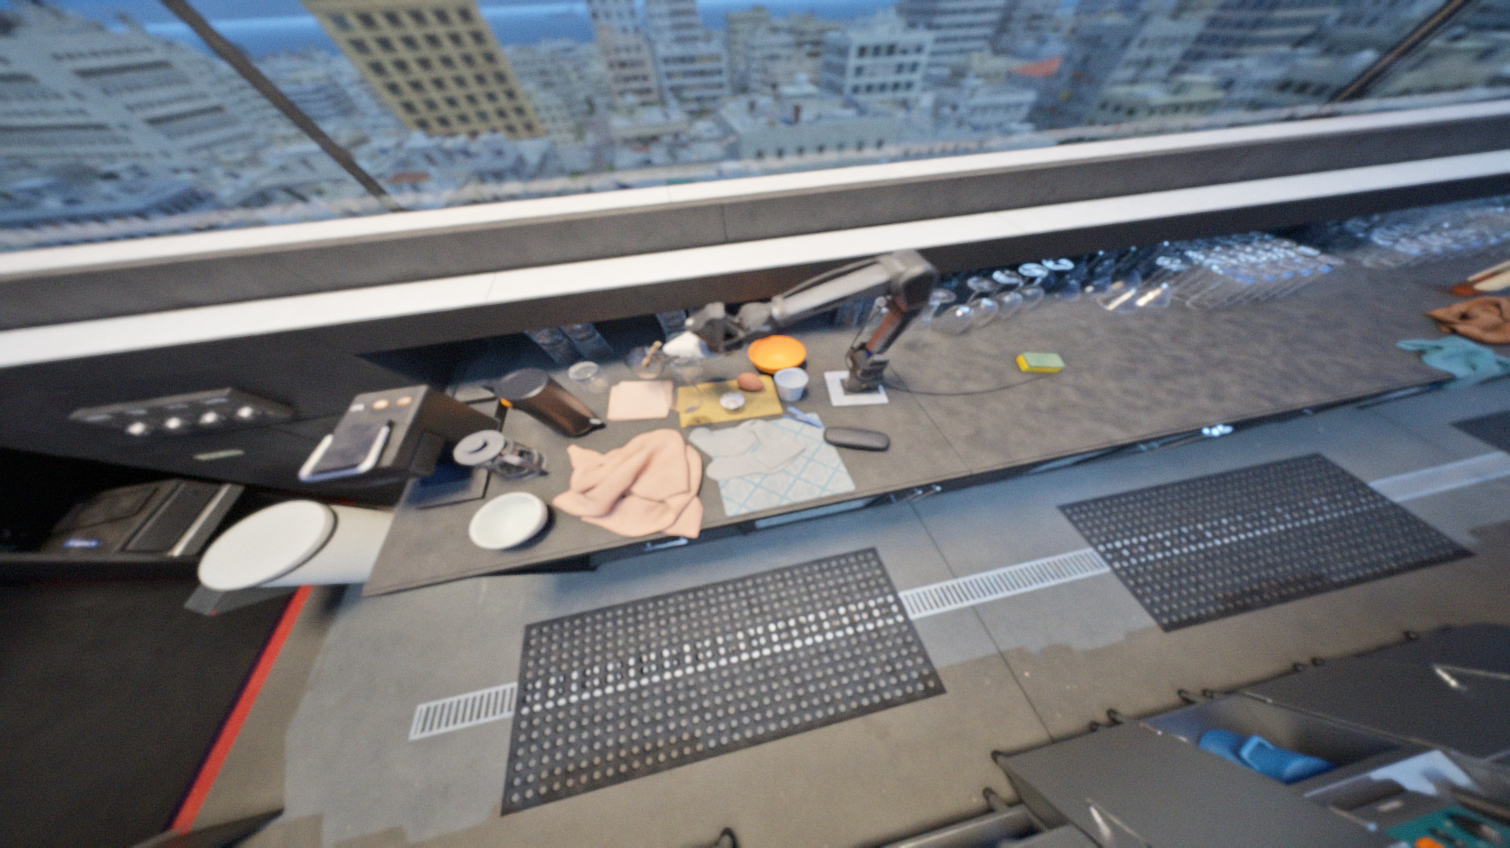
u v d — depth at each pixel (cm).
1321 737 85.3
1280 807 65.4
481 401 88.6
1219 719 96.9
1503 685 82.6
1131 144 84.7
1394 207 98.6
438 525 70.0
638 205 70.6
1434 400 184.0
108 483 120.3
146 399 72.9
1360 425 175.4
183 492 101.6
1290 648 118.8
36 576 86.3
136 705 98.8
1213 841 62.0
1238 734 92.7
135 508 96.1
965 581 135.3
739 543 147.3
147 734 99.2
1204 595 129.3
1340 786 67.4
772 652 122.3
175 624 108.9
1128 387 87.8
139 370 66.2
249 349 66.8
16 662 85.4
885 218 82.0
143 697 100.2
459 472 76.1
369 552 112.1
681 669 119.9
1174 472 162.1
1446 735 72.8
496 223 67.3
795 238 80.5
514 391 64.7
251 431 89.2
